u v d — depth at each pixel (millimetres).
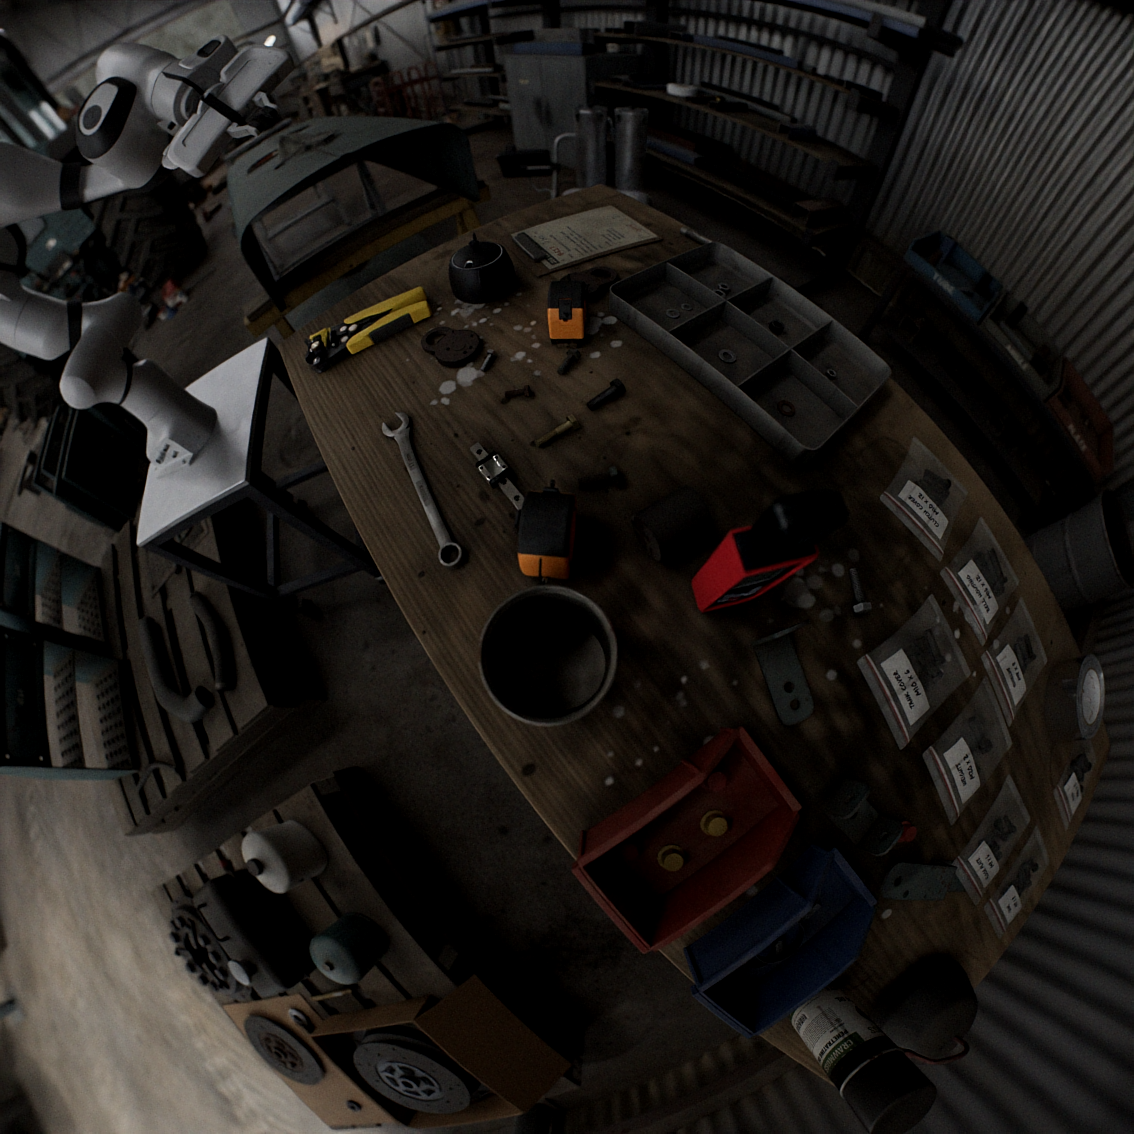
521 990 858
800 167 1518
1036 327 924
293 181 570
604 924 954
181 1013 590
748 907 290
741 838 315
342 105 3635
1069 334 822
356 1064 450
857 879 266
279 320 925
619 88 1344
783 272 1768
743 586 318
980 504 417
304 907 726
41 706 474
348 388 499
